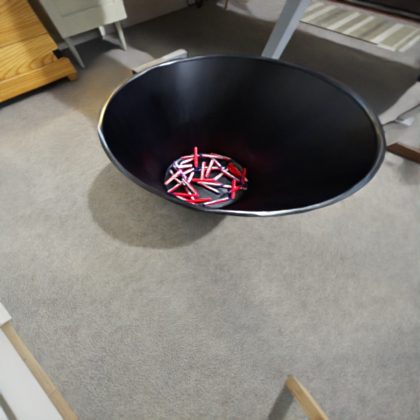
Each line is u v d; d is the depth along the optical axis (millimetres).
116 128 268
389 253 463
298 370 362
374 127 229
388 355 372
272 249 466
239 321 397
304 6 329
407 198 532
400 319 400
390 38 934
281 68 297
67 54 868
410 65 836
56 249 464
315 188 250
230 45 909
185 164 566
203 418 332
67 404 339
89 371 360
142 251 463
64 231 485
